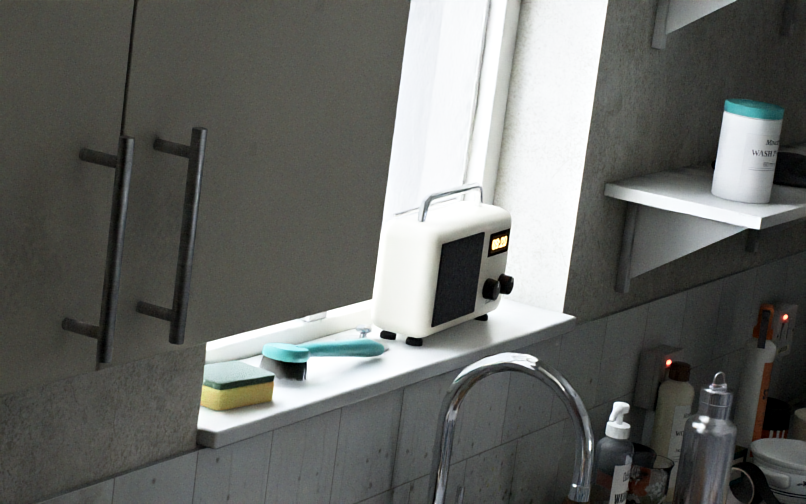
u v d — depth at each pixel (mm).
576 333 3357
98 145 1746
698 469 3218
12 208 1672
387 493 2949
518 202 3332
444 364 2973
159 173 1823
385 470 2931
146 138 1798
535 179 3315
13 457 2265
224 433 2545
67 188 1724
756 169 3330
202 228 1892
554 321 3257
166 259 1856
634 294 3535
